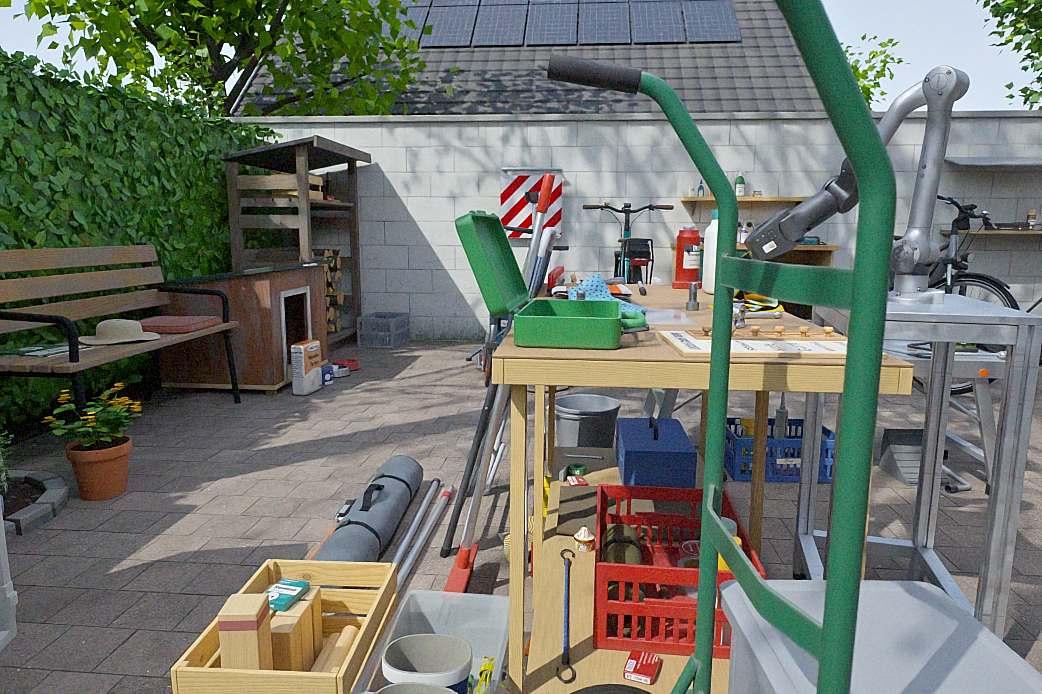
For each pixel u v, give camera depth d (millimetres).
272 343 3823
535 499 1694
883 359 1002
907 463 2642
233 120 5688
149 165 4027
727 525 1319
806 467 1816
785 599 619
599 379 1008
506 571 1916
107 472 2379
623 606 1249
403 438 3124
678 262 2193
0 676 1456
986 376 2401
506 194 5538
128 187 3845
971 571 1932
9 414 3027
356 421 3393
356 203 5611
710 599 922
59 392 3331
